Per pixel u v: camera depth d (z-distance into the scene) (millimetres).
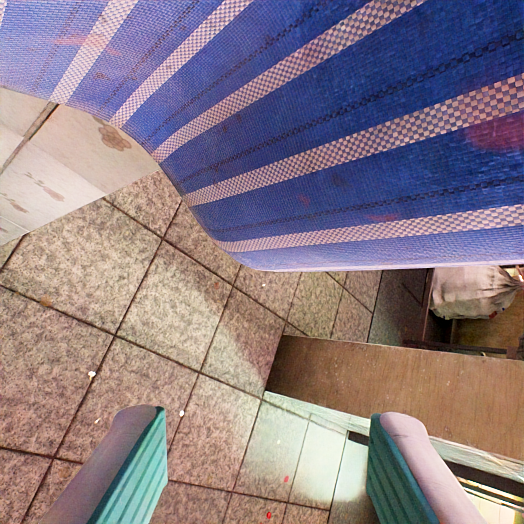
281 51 106
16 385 791
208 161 149
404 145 92
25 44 105
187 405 1085
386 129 94
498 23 72
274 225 138
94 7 97
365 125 98
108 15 102
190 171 160
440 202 92
